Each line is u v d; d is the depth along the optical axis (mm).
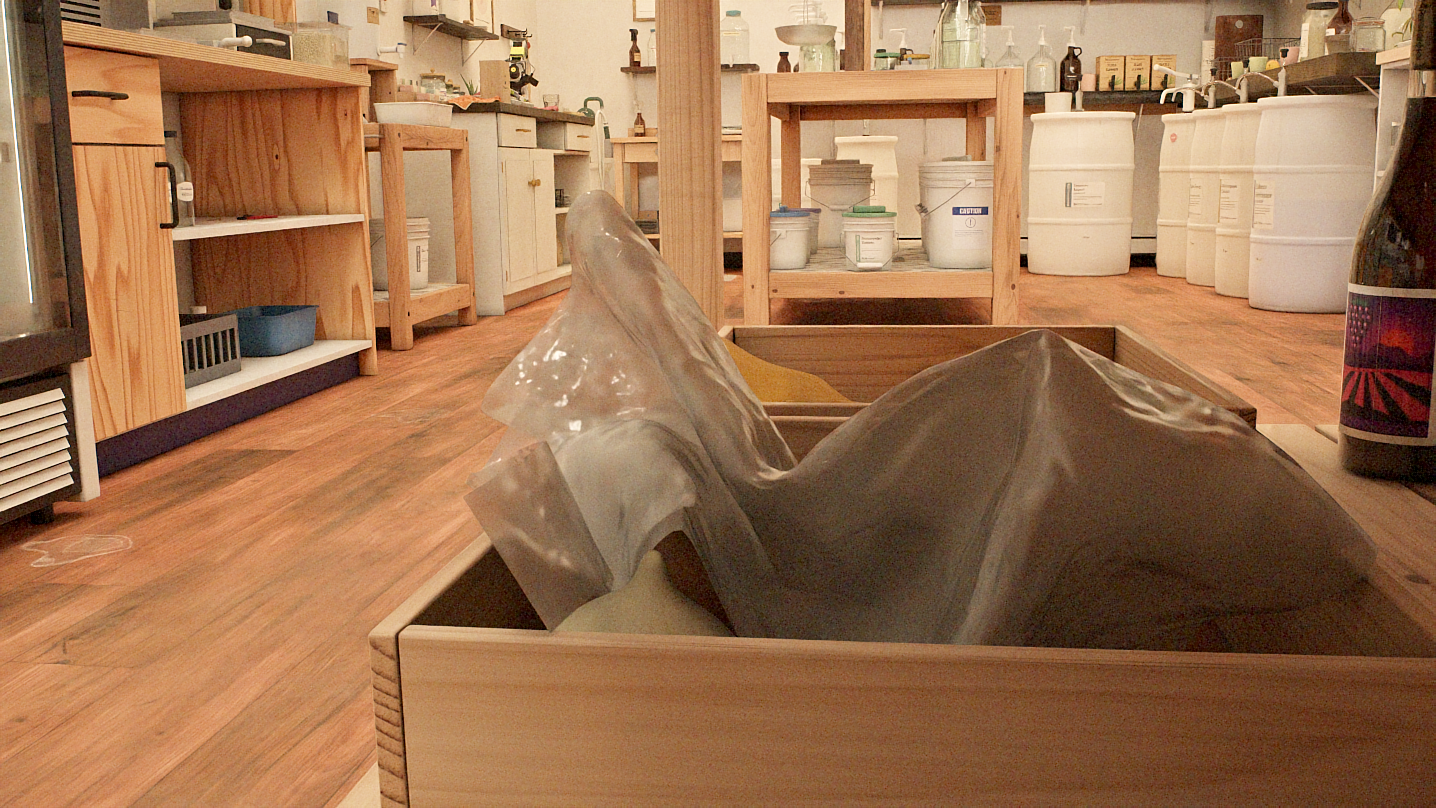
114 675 1587
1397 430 800
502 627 414
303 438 3031
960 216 4627
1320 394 3394
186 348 3079
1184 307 5521
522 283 5819
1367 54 4847
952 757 310
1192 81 7567
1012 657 304
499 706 325
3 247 2258
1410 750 294
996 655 305
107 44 2519
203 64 2965
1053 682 303
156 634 1731
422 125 4673
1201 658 300
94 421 2544
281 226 3351
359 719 1452
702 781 321
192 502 2442
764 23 7833
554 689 322
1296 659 298
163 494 2508
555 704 322
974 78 4391
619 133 8068
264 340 3606
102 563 2057
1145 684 300
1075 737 305
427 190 5549
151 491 2534
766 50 7860
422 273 5011
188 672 1595
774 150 7961
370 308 3937
